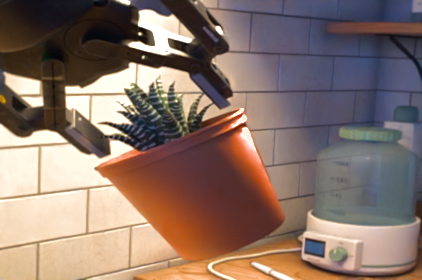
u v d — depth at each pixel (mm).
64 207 1033
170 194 467
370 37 1496
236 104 1247
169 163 459
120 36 426
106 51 422
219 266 1200
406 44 1490
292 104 1352
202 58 447
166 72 1129
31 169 987
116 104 1071
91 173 1057
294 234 1411
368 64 1504
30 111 476
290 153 1368
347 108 1475
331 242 1165
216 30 430
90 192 1060
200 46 443
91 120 1044
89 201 1062
